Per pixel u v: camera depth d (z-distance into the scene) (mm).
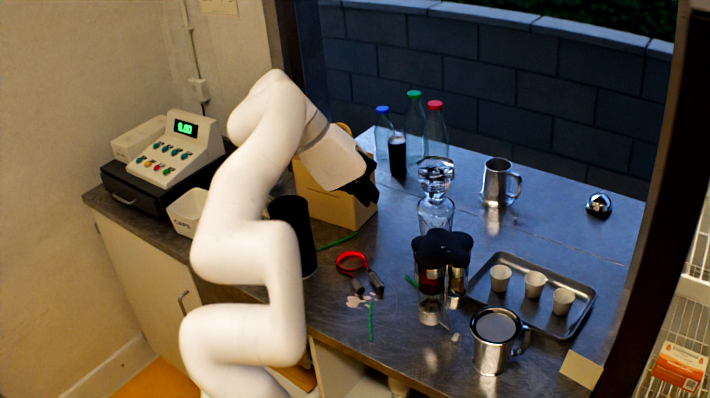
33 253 1871
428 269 1093
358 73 3458
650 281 589
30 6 1577
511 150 3032
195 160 1752
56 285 1991
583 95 2577
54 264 1961
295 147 821
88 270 2103
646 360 650
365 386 1666
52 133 1809
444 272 1115
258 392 756
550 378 1091
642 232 1174
